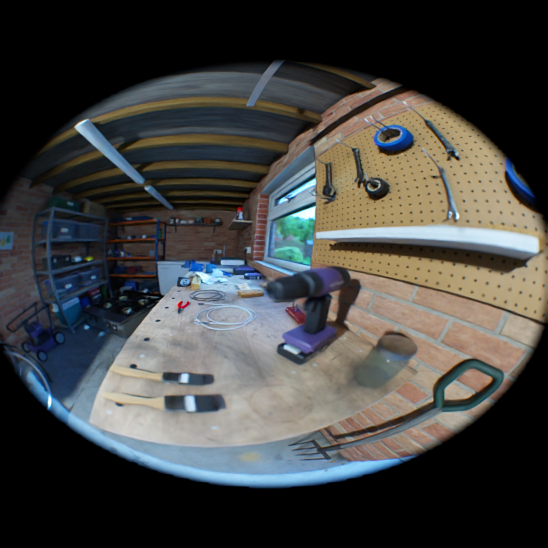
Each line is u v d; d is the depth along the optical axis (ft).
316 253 1.915
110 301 4.740
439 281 0.610
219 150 2.732
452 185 0.352
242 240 7.842
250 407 0.484
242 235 7.898
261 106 0.833
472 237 0.263
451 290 0.525
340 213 1.444
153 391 0.458
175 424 0.254
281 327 1.490
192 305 1.895
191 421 0.308
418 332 0.743
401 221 0.833
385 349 0.577
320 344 0.944
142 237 7.363
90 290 4.435
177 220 8.284
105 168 2.005
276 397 0.575
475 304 0.380
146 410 0.286
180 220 8.876
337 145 1.130
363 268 1.237
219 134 1.931
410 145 0.414
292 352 0.923
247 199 7.102
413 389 0.515
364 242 1.208
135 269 7.746
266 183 4.139
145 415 0.245
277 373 0.804
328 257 1.698
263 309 1.959
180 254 9.512
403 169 0.628
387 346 0.600
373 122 0.528
